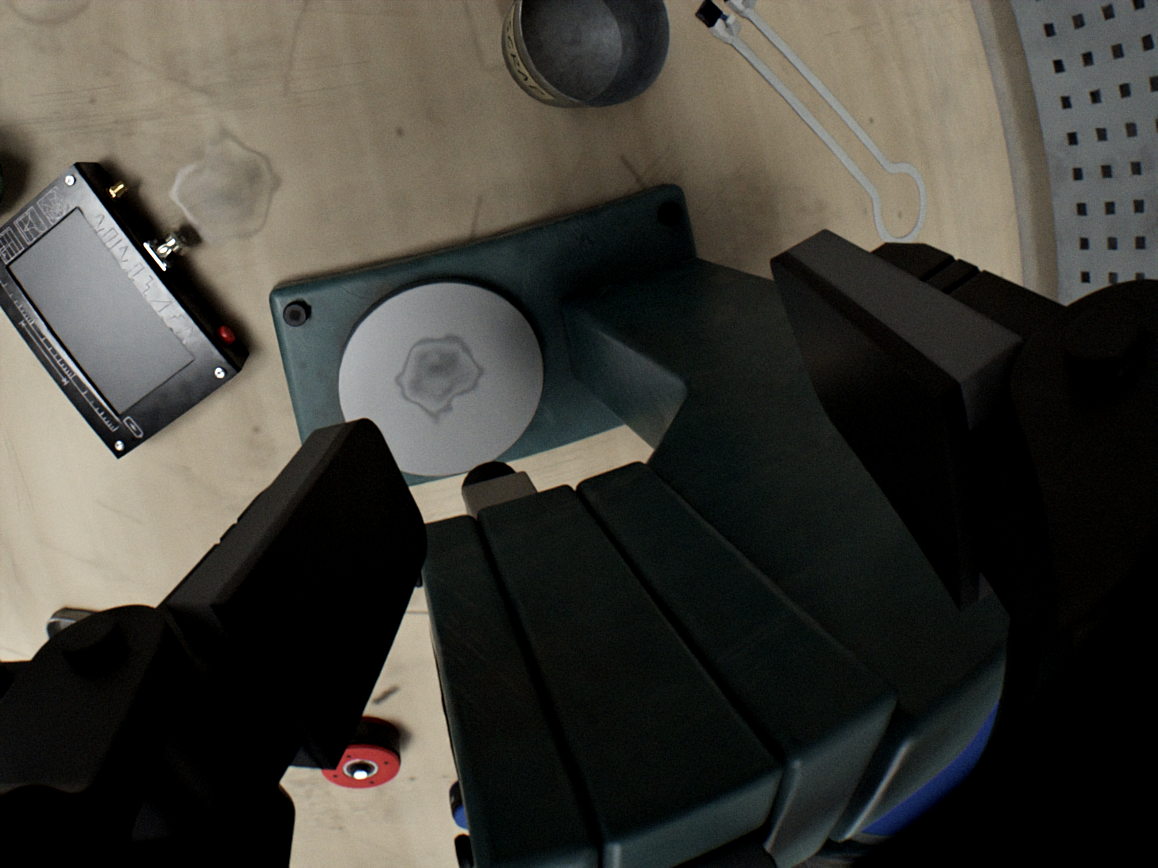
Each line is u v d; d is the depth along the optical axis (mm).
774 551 68
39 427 288
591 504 99
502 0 329
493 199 305
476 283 273
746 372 138
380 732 219
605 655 56
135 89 330
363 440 64
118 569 265
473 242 289
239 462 280
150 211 314
